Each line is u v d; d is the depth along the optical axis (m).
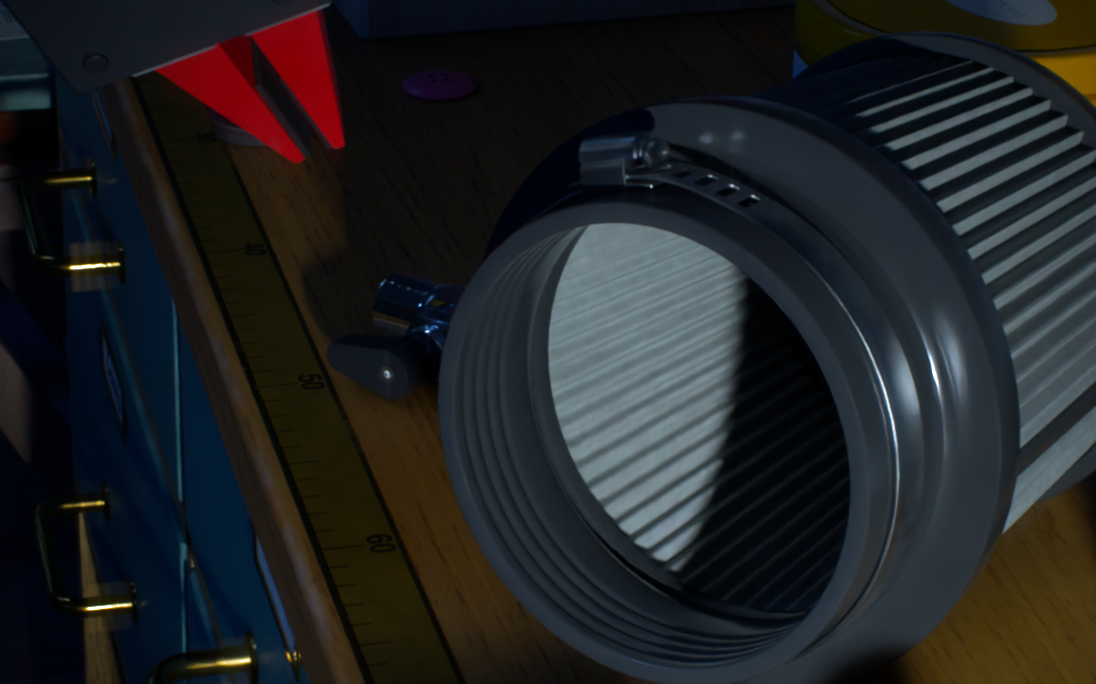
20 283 2.708
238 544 1.002
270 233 1.002
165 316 1.144
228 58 0.789
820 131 0.698
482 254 0.991
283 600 0.828
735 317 0.832
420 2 1.173
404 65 1.150
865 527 0.674
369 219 1.015
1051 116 0.788
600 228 0.764
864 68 0.784
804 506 0.808
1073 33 1.061
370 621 0.776
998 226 0.726
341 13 1.202
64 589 1.342
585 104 1.117
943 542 0.705
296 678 0.897
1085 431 0.776
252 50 0.810
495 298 0.723
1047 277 0.742
